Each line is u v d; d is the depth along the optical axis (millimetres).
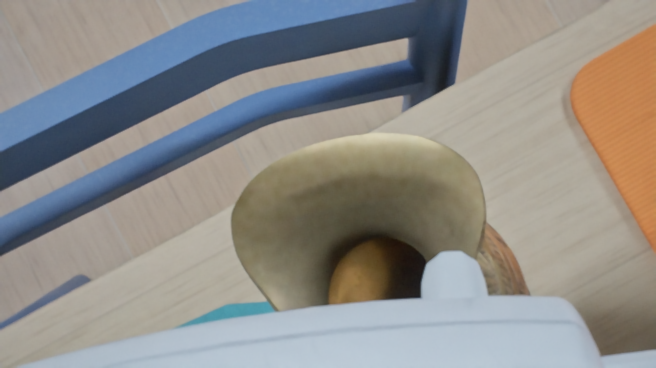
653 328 495
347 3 454
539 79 500
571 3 1268
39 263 1252
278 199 286
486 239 325
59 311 494
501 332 106
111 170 594
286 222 288
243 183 1258
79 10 1265
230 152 1259
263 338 110
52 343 493
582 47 500
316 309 115
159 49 453
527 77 500
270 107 596
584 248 496
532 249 496
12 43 1263
